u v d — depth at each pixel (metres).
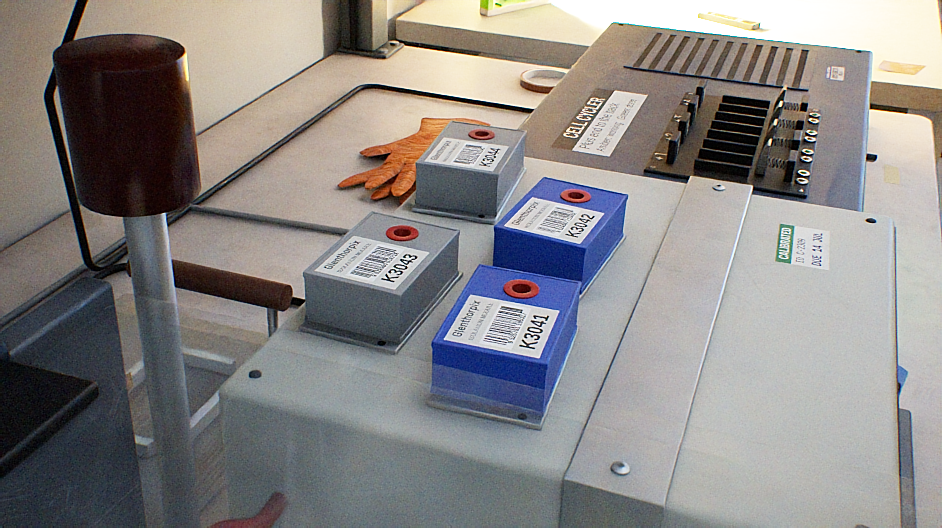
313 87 1.251
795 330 0.509
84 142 0.329
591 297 0.529
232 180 0.999
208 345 0.745
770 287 0.545
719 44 1.111
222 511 0.602
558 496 0.411
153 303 0.370
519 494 0.417
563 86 0.981
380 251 0.502
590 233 0.528
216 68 1.126
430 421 0.433
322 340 0.485
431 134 1.085
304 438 0.445
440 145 0.624
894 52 1.452
